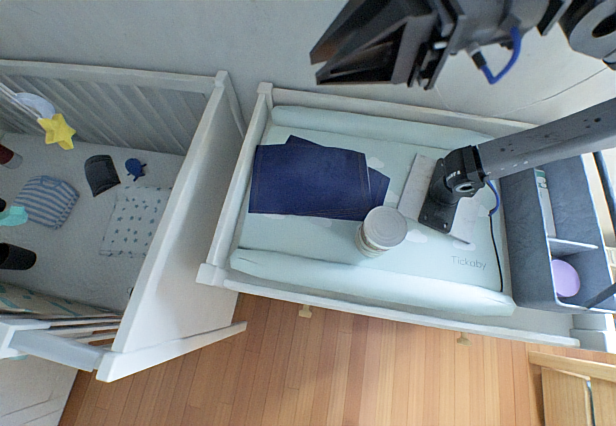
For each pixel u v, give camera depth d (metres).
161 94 0.771
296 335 1.327
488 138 0.624
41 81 0.798
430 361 1.272
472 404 1.197
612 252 1.039
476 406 1.193
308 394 1.228
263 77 0.688
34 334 0.461
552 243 0.496
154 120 0.969
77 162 1.075
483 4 0.191
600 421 0.886
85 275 0.895
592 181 0.829
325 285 0.506
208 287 0.783
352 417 1.189
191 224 0.620
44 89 0.893
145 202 0.988
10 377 0.910
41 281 0.886
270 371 1.267
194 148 0.592
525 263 0.517
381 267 0.542
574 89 0.545
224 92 0.668
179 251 0.584
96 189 0.976
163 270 0.532
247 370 1.269
